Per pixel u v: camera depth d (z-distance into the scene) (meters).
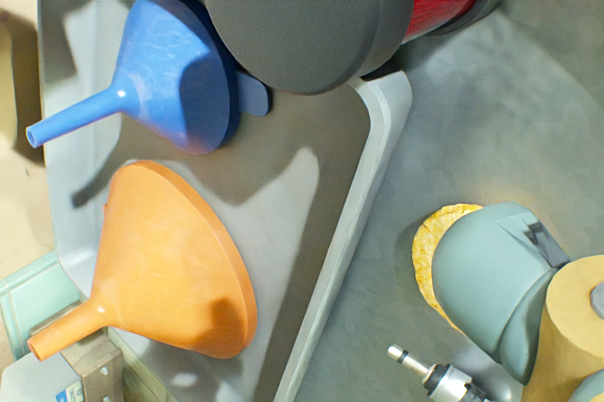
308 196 0.355
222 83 0.345
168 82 0.345
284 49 0.191
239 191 0.398
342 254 0.300
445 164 0.285
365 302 0.366
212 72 0.343
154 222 0.431
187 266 0.425
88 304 0.435
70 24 0.427
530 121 0.245
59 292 0.720
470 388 0.319
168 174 0.438
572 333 0.055
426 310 0.334
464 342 0.324
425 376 0.329
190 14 0.339
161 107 0.352
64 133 0.330
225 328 0.445
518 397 0.313
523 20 0.228
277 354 0.453
